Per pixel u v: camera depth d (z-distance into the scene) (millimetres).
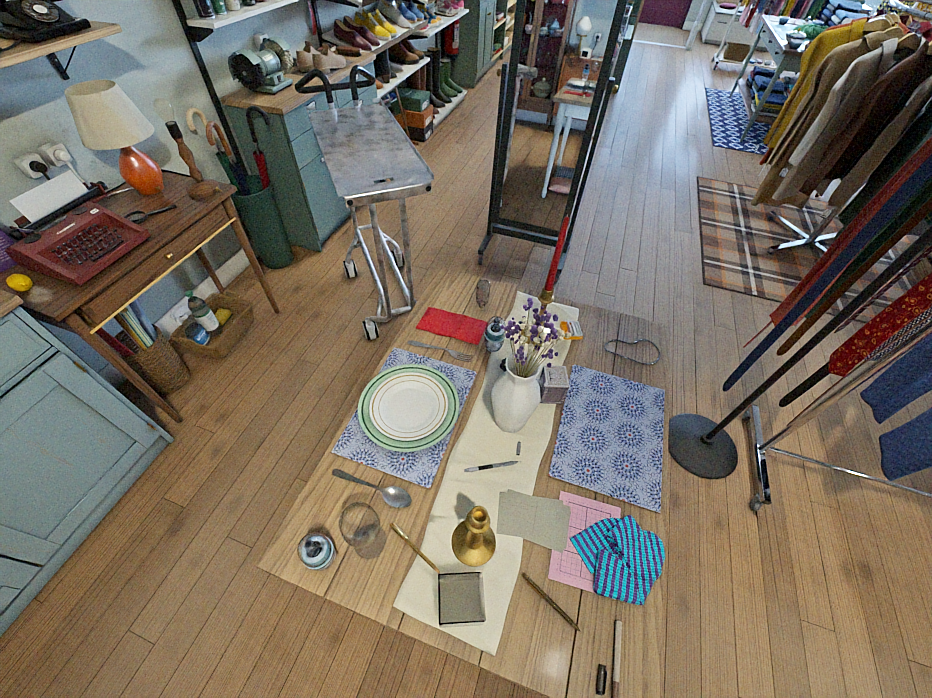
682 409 1889
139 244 1392
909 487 1533
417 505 856
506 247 2644
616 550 803
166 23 1647
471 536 756
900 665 1281
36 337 1137
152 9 1582
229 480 1616
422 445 918
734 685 1245
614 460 929
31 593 1322
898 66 1707
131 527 1490
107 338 1532
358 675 1239
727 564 1468
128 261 1333
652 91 4618
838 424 1859
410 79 3462
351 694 1209
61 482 1299
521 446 948
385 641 1296
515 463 913
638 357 1131
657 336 1184
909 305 938
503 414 883
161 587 1371
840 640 1324
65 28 1177
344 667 1250
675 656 1289
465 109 4101
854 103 1975
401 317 2216
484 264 2526
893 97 1849
